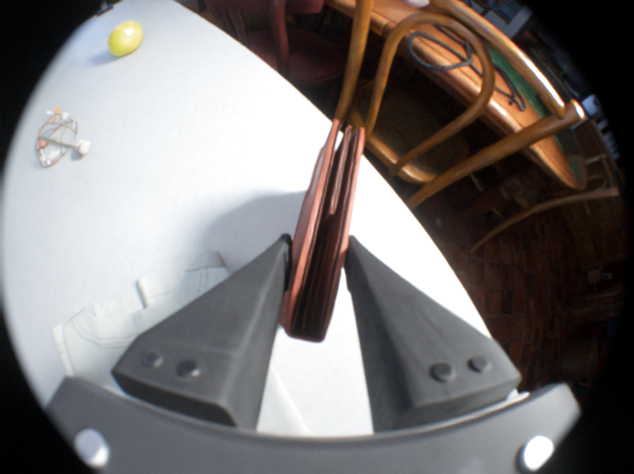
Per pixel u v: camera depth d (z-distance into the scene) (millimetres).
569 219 1530
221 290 64
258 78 241
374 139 581
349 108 569
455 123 328
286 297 116
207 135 208
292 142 223
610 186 325
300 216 191
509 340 1040
